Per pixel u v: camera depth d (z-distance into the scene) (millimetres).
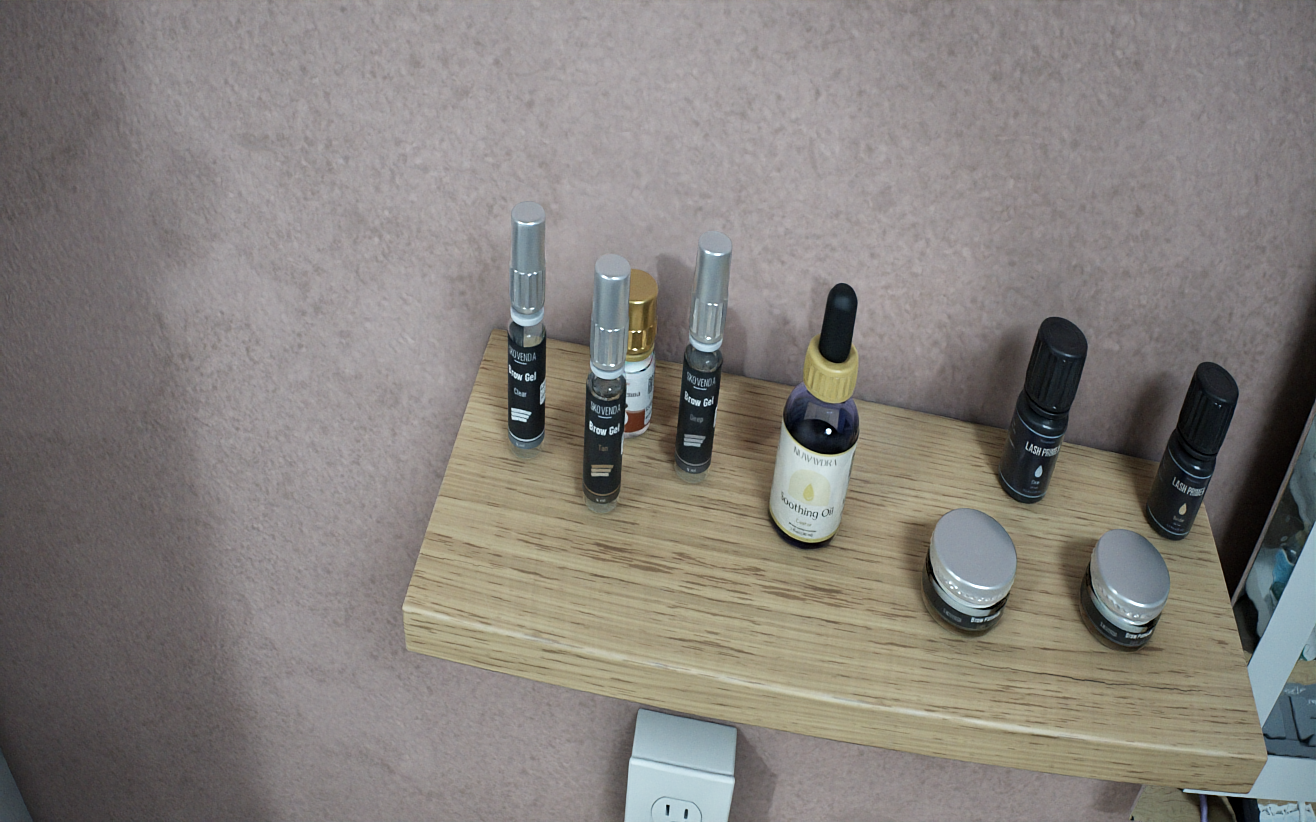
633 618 439
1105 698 431
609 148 496
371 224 534
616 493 472
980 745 426
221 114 511
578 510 475
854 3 445
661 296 534
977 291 507
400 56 485
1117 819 697
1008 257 495
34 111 521
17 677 812
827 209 497
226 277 563
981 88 455
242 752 796
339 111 503
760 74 468
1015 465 497
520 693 703
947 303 513
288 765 793
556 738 722
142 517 674
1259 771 417
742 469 502
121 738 823
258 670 737
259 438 620
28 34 497
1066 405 475
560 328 551
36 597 745
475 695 711
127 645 752
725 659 430
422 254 539
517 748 734
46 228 562
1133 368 515
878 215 495
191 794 845
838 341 426
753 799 728
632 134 491
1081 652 447
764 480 498
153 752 823
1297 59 417
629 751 718
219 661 740
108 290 579
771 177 493
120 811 890
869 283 514
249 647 725
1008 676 436
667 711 691
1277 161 444
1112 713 426
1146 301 494
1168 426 529
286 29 484
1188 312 493
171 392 612
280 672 733
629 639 432
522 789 758
